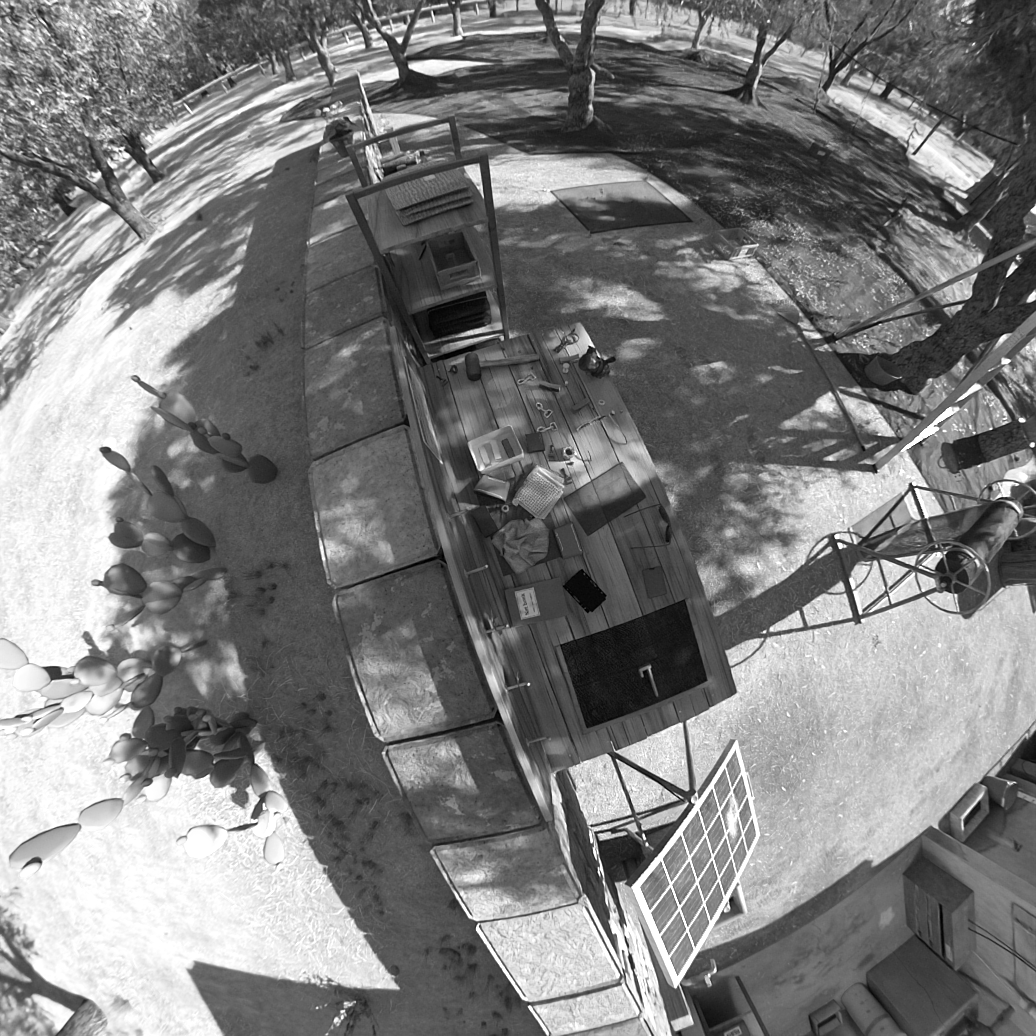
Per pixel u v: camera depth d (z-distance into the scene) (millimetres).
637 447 1211
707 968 1182
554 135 3238
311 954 1202
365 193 772
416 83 4072
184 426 1277
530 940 637
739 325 2376
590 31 1764
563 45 2117
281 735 1705
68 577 1922
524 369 1291
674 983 525
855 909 1187
